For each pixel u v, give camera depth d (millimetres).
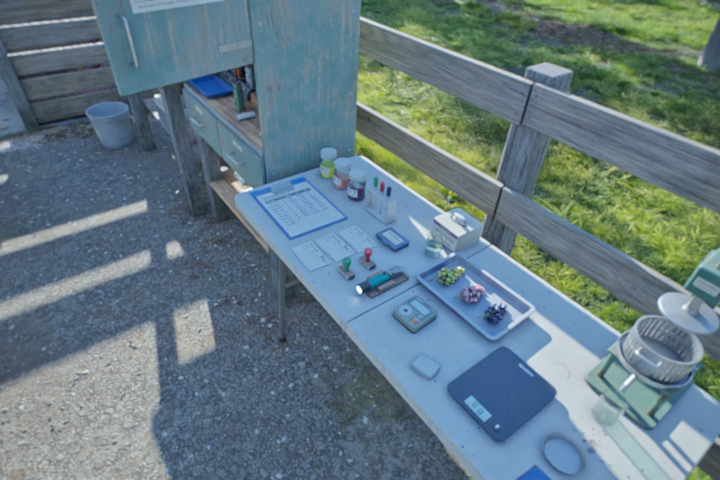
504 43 5734
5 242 2504
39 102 3802
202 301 2222
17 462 1594
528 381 1062
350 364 1967
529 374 1078
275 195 1651
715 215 2954
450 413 1010
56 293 2224
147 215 2749
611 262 1368
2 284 2257
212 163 2469
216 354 1983
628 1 8258
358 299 1271
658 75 5176
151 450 1646
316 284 1310
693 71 5364
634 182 3189
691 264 2556
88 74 3610
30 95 3455
